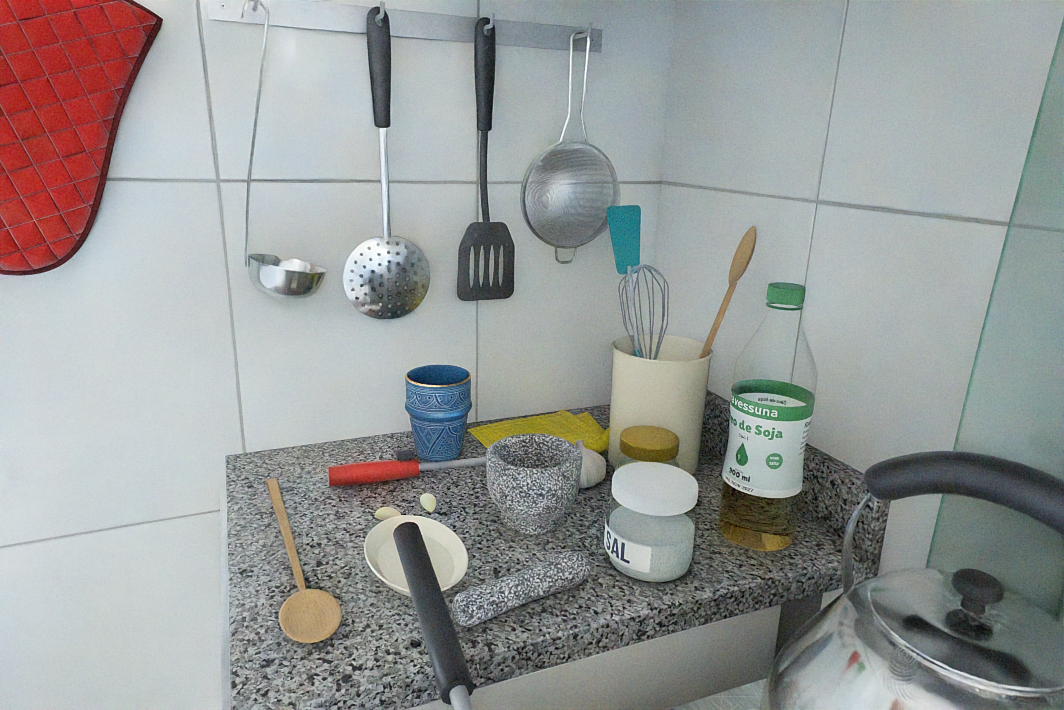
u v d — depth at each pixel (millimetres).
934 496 660
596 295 1029
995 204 586
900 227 667
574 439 949
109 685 913
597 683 618
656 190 1020
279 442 909
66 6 679
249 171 768
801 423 673
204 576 920
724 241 900
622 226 890
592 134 958
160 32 745
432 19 837
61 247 731
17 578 837
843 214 725
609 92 951
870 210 696
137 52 715
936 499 658
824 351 763
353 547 700
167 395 843
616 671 623
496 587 600
